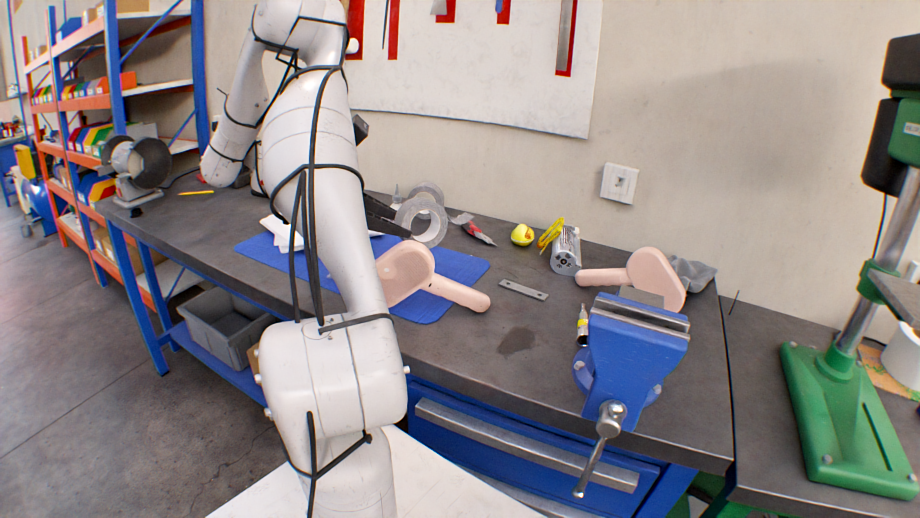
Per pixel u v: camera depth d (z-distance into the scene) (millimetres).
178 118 1758
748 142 817
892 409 556
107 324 1824
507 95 1034
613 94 926
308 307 734
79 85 1453
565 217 1112
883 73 474
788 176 796
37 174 2612
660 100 880
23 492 871
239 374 1442
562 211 1109
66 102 1482
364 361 274
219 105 1569
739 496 473
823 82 671
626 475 563
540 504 668
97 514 922
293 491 482
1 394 1201
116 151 1101
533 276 893
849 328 585
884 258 510
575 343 692
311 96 348
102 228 2002
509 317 752
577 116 978
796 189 796
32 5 2586
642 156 955
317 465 289
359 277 306
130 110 2002
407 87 1148
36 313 1778
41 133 2423
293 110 338
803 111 722
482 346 674
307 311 724
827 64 650
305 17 396
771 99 751
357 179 355
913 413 535
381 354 282
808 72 681
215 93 1554
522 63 982
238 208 1155
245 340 1453
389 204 1231
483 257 958
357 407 271
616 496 606
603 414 441
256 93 502
